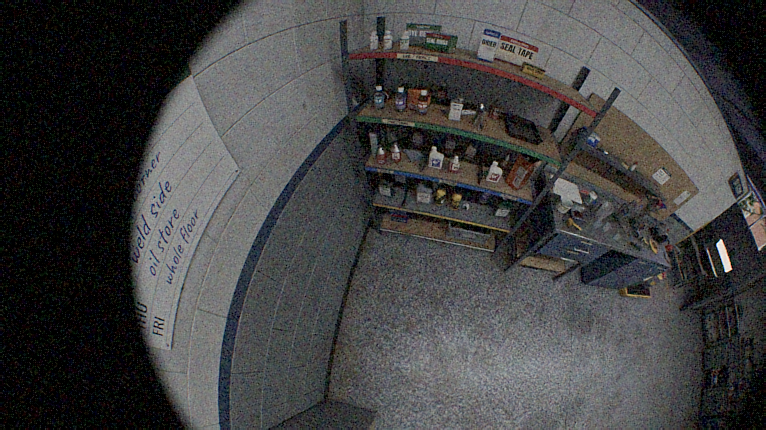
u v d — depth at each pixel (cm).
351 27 50.2
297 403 69.3
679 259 264.0
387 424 112.1
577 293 200.7
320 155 80.6
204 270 25.6
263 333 53.5
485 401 135.8
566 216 121.8
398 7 49.5
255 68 22.0
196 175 18.1
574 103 61.8
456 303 171.8
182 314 15.1
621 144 100.9
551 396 143.9
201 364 17.6
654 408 136.9
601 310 196.8
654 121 76.1
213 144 20.8
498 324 169.9
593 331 182.5
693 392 146.8
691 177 95.2
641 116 78.3
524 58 64.1
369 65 80.9
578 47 58.2
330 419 78.3
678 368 172.4
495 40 49.9
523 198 123.0
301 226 79.5
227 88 16.7
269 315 58.8
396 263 177.3
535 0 41.0
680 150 82.0
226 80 14.7
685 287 270.8
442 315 164.7
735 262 167.6
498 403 136.2
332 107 73.7
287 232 69.1
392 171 113.2
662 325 206.6
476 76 88.2
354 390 119.8
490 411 131.9
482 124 85.9
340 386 118.2
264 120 37.4
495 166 112.5
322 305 110.9
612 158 106.1
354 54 49.7
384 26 58.5
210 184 24.1
